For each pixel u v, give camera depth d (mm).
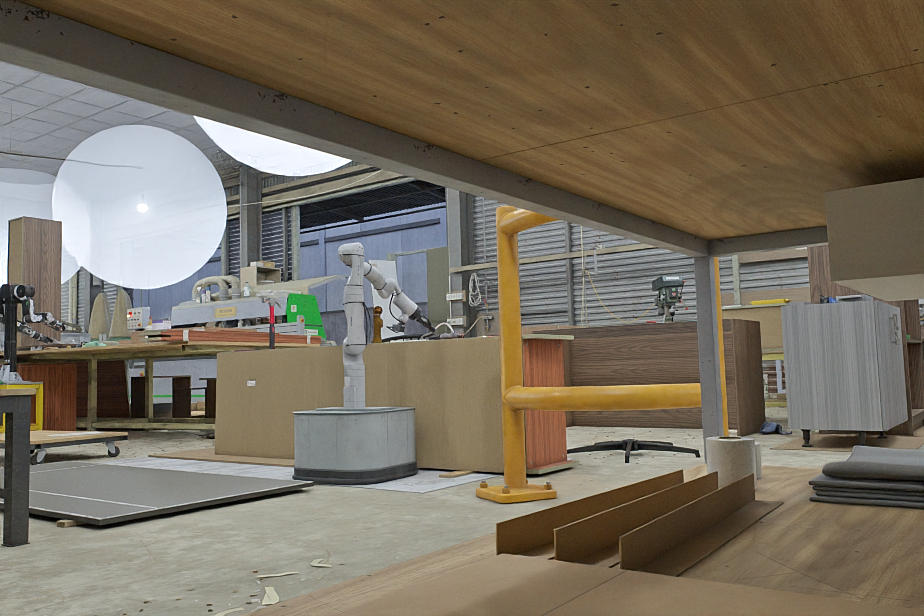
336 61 783
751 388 5194
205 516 2650
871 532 1113
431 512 2603
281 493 3120
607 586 734
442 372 3675
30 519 2689
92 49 688
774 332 5989
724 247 1953
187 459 4479
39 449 4370
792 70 842
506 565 824
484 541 1126
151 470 3729
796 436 4880
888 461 1505
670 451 3995
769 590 706
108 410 7556
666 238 1751
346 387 3532
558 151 1131
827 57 809
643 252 9776
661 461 3807
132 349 5927
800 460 3692
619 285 9938
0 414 5921
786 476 1679
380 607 689
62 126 11799
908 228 1190
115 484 3262
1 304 6177
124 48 713
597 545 1033
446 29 717
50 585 1805
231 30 706
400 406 3810
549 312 10530
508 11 685
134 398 7324
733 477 1490
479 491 2873
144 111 11249
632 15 699
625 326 5427
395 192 14076
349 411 3426
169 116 11492
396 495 2986
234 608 1584
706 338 1968
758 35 750
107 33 700
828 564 945
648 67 822
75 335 14561
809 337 4168
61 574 1906
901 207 1197
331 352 4122
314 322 10738
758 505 1331
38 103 10804
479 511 2596
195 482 3253
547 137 1061
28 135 12184
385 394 3873
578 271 10302
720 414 1960
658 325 5285
